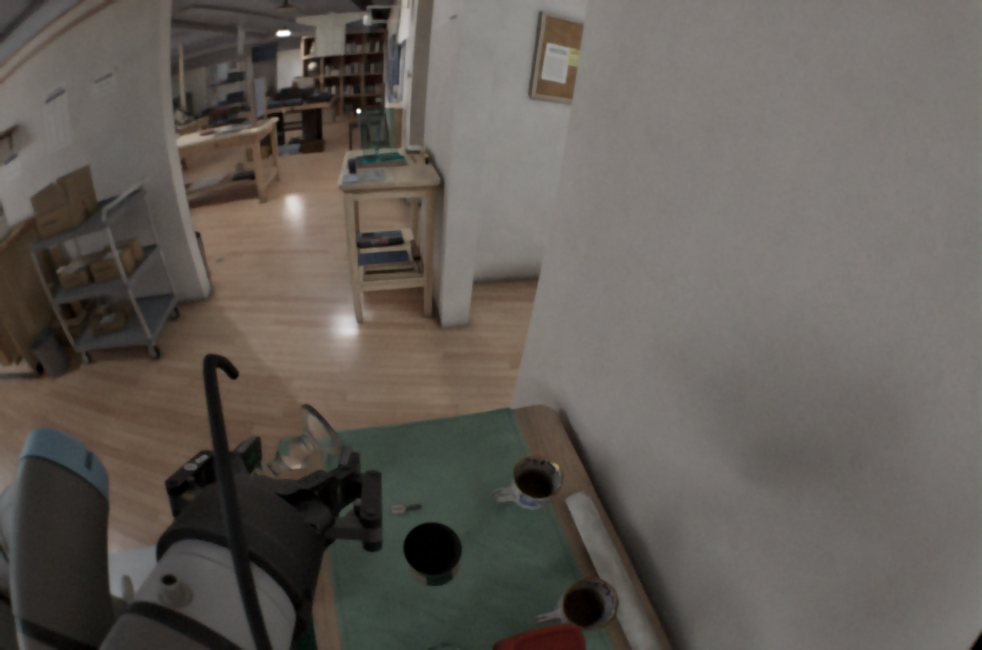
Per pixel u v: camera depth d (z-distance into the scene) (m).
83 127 1.008
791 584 0.207
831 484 0.196
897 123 0.114
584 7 1.493
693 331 0.380
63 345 1.382
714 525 0.333
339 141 5.814
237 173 3.501
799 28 0.165
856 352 0.186
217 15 4.007
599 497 0.593
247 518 0.114
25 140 0.735
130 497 0.906
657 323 0.441
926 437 0.110
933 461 0.098
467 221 1.691
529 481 0.565
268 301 2.061
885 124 0.125
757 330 0.292
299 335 1.859
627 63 0.406
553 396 0.759
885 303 0.158
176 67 7.736
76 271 1.123
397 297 2.224
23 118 0.636
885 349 0.158
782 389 0.263
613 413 0.549
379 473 0.223
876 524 0.137
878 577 0.112
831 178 0.191
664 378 0.433
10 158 0.692
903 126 0.109
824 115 0.179
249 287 2.156
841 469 0.189
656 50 0.349
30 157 0.830
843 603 0.137
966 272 0.079
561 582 0.434
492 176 2.021
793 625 0.182
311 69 7.398
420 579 0.338
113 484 0.910
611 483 0.556
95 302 1.565
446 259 1.785
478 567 0.448
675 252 0.396
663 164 0.391
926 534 0.081
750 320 0.300
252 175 3.453
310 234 2.813
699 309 0.368
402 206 3.408
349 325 1.972
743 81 0.250
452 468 0.582
